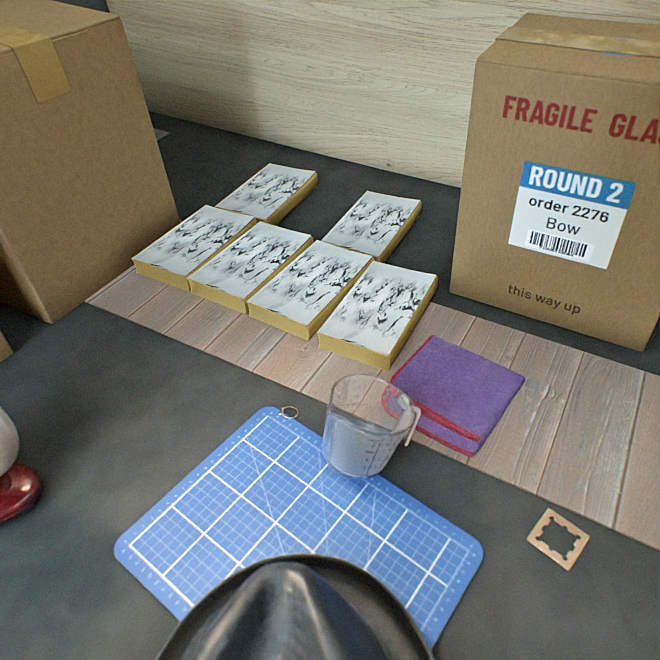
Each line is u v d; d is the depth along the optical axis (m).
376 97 1.046
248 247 0.891
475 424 0.655
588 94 0.591
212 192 1.079
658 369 0.727
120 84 0.791
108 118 0.789
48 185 0.740
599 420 0.667
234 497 0.601
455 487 0.608
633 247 0.666
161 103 1.328
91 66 0.745
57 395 0.715
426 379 0.706
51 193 0.747
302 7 1.013
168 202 0.935
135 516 0.592
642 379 0.712
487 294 0.812
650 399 0.689
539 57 0.618
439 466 0.627
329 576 0.534
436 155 1.057
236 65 1.158
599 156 0.623
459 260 0.800
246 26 1.092
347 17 0.983
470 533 0.571
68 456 0.648
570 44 0.642
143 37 1.234
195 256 0.874
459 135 1.011
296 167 1.148
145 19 1.202
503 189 0.701
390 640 0.497
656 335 0.773
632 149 0.603
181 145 1.227
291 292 0.806
